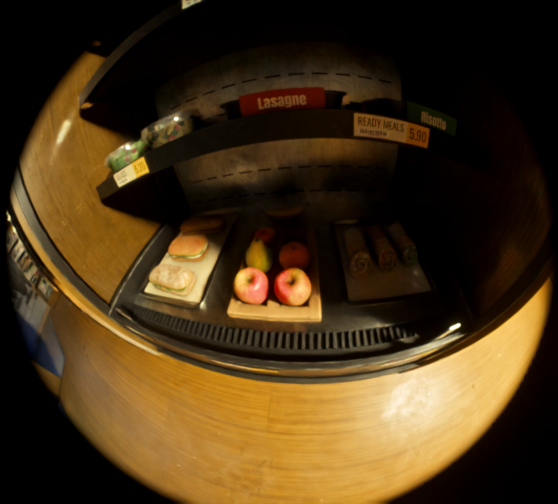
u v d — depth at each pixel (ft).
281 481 0.563
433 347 0.602
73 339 1.659
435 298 0.965
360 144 1.578
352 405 1.357
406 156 1.373
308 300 1.131
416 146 0.544
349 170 1.825
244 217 2.118
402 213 1.682
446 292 0.905
